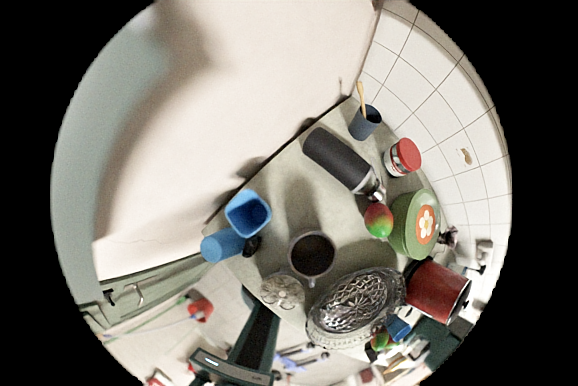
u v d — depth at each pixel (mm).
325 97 274
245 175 322
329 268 190
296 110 248
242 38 65
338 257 275
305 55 126
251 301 889
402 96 181
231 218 217
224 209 315
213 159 194
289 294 234
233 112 150
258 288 284
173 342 479
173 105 82
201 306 985
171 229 225
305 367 865
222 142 181
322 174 302
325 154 242
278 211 302
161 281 386
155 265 247
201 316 924
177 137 114
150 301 415
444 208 232
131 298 203
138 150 80
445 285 90
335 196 293
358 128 261
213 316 1119
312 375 795
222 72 91
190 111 103
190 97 90
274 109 202
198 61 63
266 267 289
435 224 182
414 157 199
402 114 222
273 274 250
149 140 85
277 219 300
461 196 142
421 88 115
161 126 88
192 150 147
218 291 1159
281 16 52
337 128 312
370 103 290
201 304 1015
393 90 190
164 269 287
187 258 398
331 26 79
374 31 82
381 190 227
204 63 69
